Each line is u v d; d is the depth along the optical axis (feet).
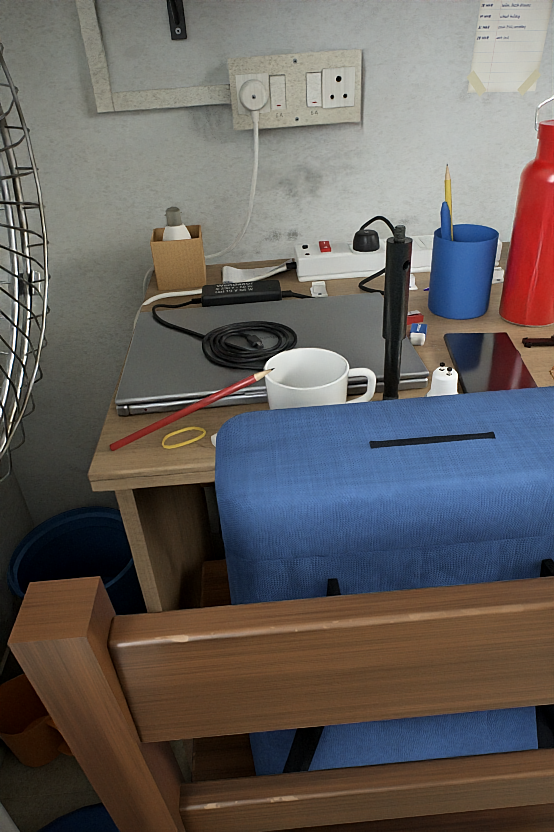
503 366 2.082
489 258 2.365
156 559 2.228
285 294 2.698
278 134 2.995
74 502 4.214
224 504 1.160
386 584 1.268
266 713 0.875
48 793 3.325
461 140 3.066
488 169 3.153
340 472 1.171
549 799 1.203
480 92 2.946
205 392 1.974
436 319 2.506
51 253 3.247
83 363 3.623
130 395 1.981
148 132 2.952
